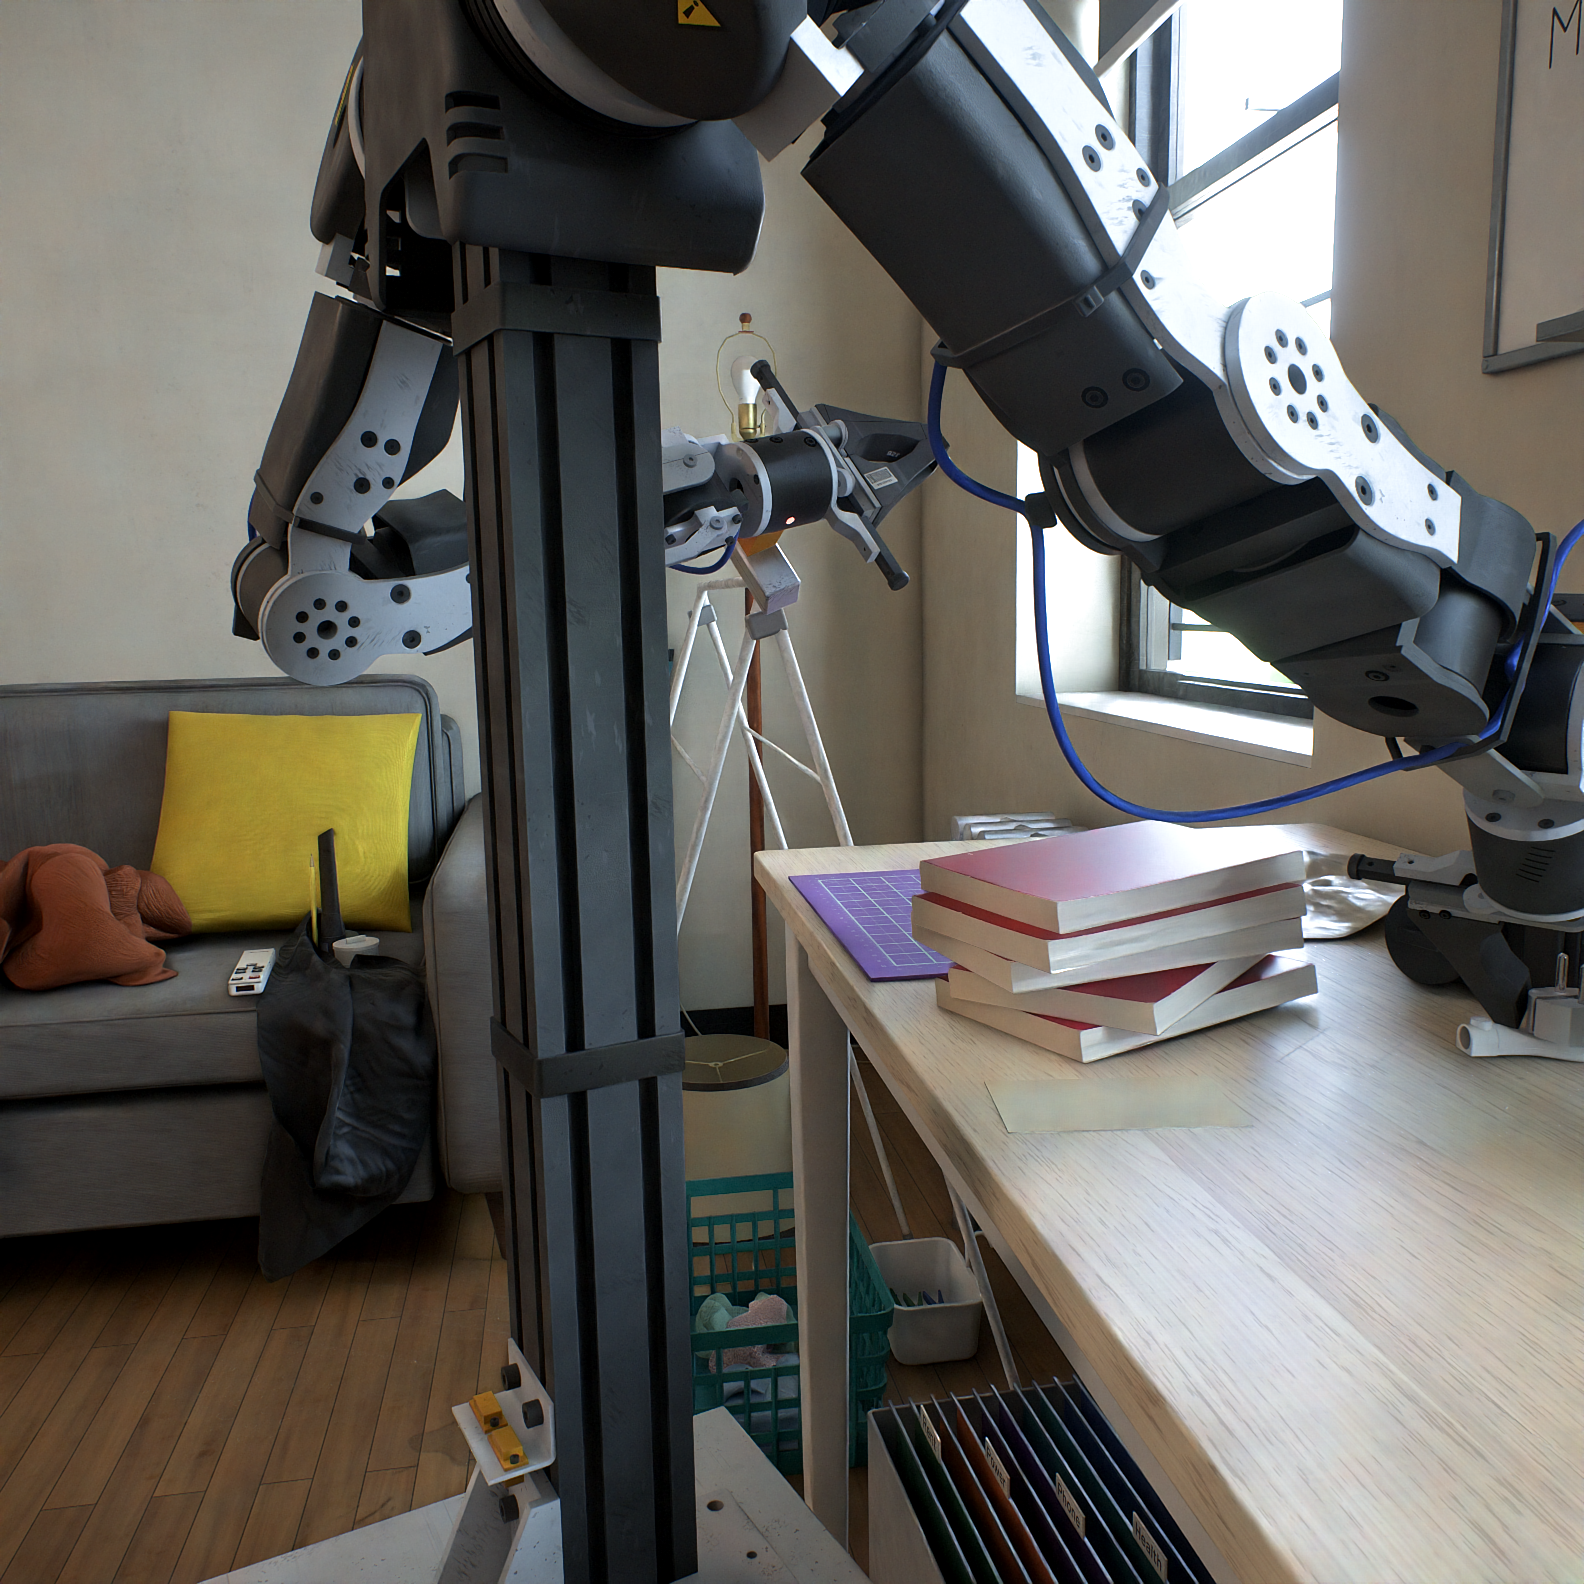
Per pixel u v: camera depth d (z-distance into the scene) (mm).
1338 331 1263
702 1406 1602
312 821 2150
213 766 2181
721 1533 697
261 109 2449
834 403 2694
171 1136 1824
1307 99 1624
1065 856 742
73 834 2285
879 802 2830
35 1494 1471
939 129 362
